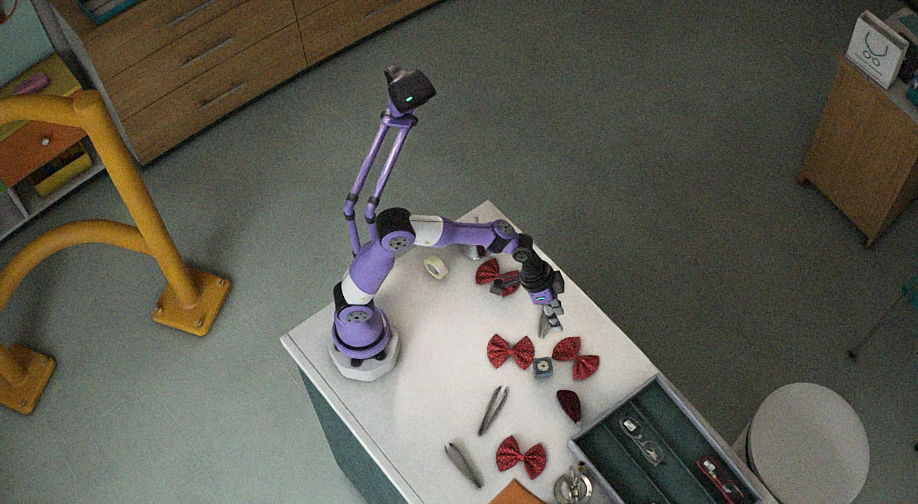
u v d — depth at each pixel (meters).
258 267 3.034
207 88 3.105
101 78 2.750
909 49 2.276
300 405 2.779
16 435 2.859
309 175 3.194
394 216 1.451
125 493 2.715
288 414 2.770
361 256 1.531
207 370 2.876
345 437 2.022
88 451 2.797
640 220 2.942
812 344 2.649
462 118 3.239
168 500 2.688
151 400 2.852
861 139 2.474
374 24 3.363
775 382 2.609
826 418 1.818
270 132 3.321
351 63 3.451
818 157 2.748
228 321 2.950
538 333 1.820
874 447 2.457
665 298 2.793
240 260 3.058
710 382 2.641
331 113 3.328
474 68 3.361
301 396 2.792
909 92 2.161
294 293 2.968
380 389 1.813
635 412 1.715
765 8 3.422
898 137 2.291
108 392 2.887
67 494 2.737
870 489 2.399
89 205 3.279
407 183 3.123
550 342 1.814
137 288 3.063
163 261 2.691
